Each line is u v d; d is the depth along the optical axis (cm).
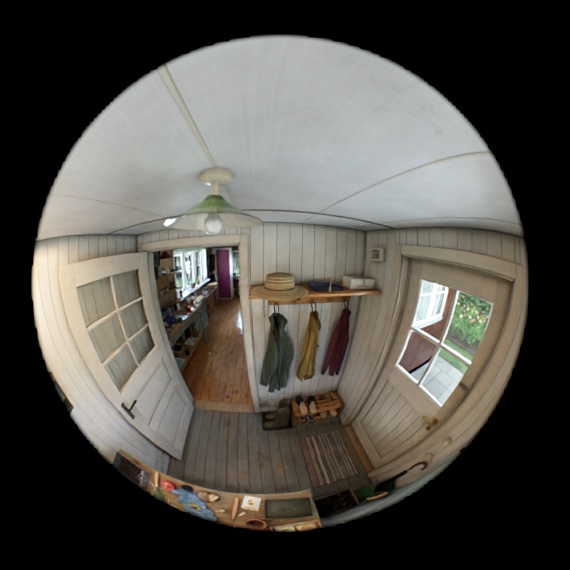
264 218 92.4
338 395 150.0
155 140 11.0
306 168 28.9
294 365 136.7
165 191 32.4
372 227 94.2
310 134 16.4
